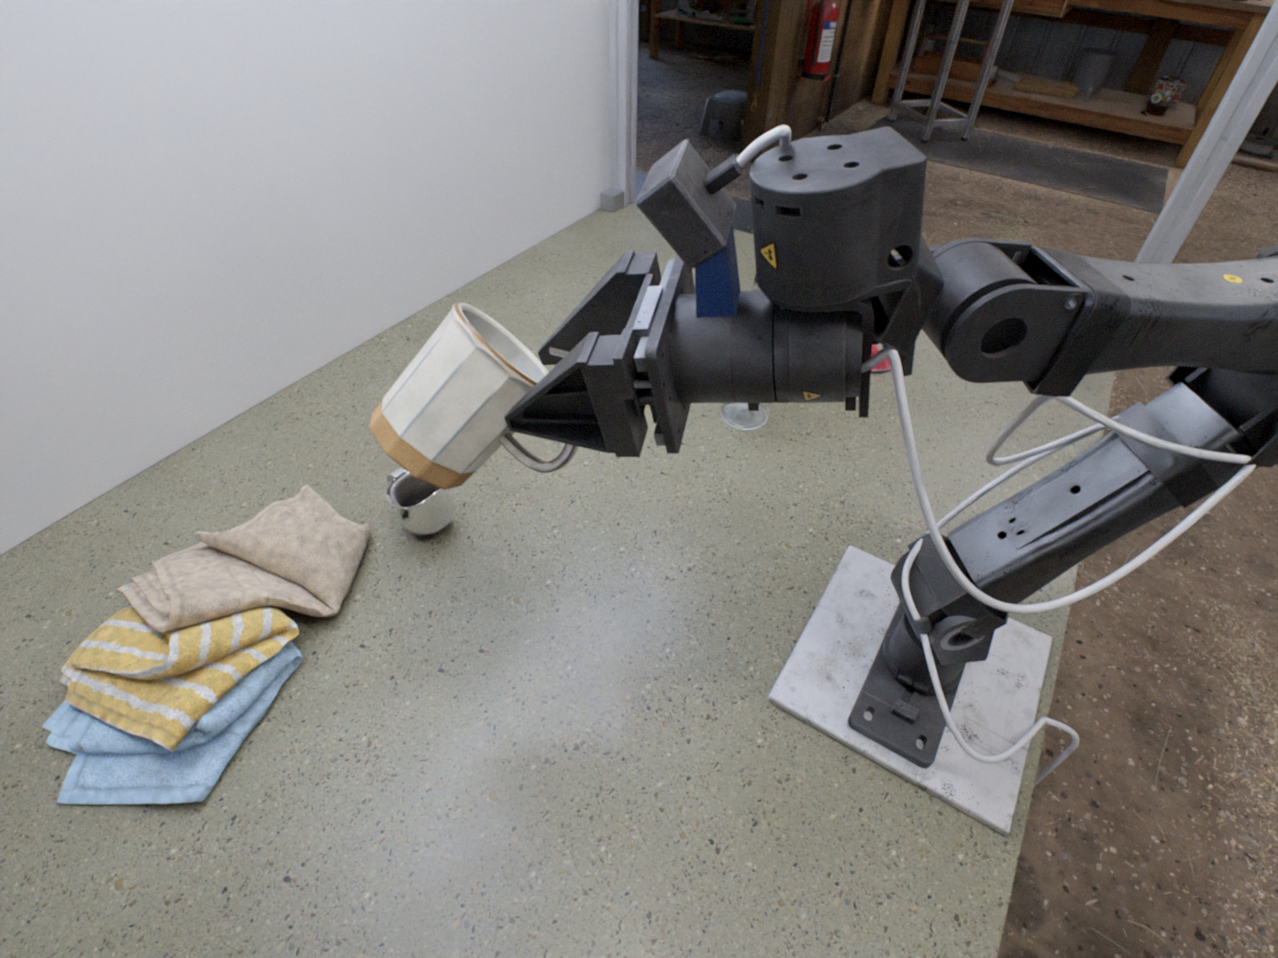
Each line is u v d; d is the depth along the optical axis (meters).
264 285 0.850
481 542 0.740
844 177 0.275
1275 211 3.677
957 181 3.836
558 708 0.601
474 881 0.498
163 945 0.461
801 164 0.292
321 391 0.932
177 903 0.480
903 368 0.346
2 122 0.577
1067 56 4.793
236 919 0.475
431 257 1.071
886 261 0.303
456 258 1.119
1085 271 0.344
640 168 3.853
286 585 0.645
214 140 0.733
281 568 0.649
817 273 0.297
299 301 0.902
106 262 0.690
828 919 0.485
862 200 0.276
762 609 0.684
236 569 0.646
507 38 1.025
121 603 0.669
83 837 0.510
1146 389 2.375
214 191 0.754
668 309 0.347
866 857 0.516
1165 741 1.421
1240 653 1.583
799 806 0.543
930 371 1.001
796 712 0.594
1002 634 0.656
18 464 0.691
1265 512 1.934
